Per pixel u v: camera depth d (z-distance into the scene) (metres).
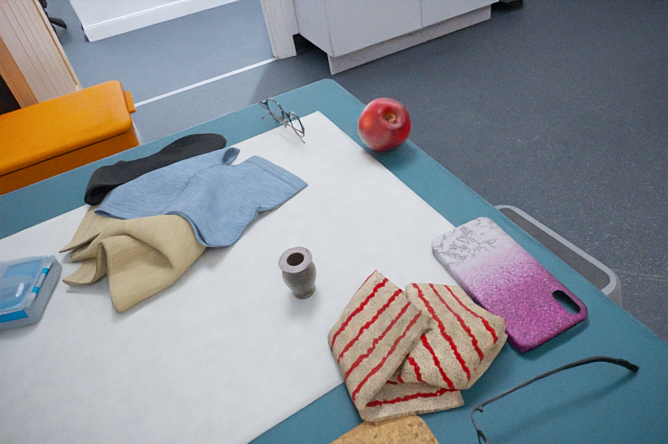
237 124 0.834
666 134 1.545
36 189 0.752
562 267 0.502
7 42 1.129
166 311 0.521
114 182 0.710
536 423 0.383
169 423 0.420
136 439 0.413
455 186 0.626
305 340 0.469
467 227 0.548
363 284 0.470
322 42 2.178
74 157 0.993
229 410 0.423
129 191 0.677
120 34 3.129
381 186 0.644
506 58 2.124
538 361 0.423
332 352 0.442
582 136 1.594
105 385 0.458
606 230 1.255
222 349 0.473
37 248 0.634
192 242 0.562
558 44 2.169
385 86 2.060
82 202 0.707
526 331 0.434
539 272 0.485
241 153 0.756
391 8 2.142
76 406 0.445
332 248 0.564
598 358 0.391
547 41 2.209
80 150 0.992
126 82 2.470
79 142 0.982
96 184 0.674
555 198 1.375
